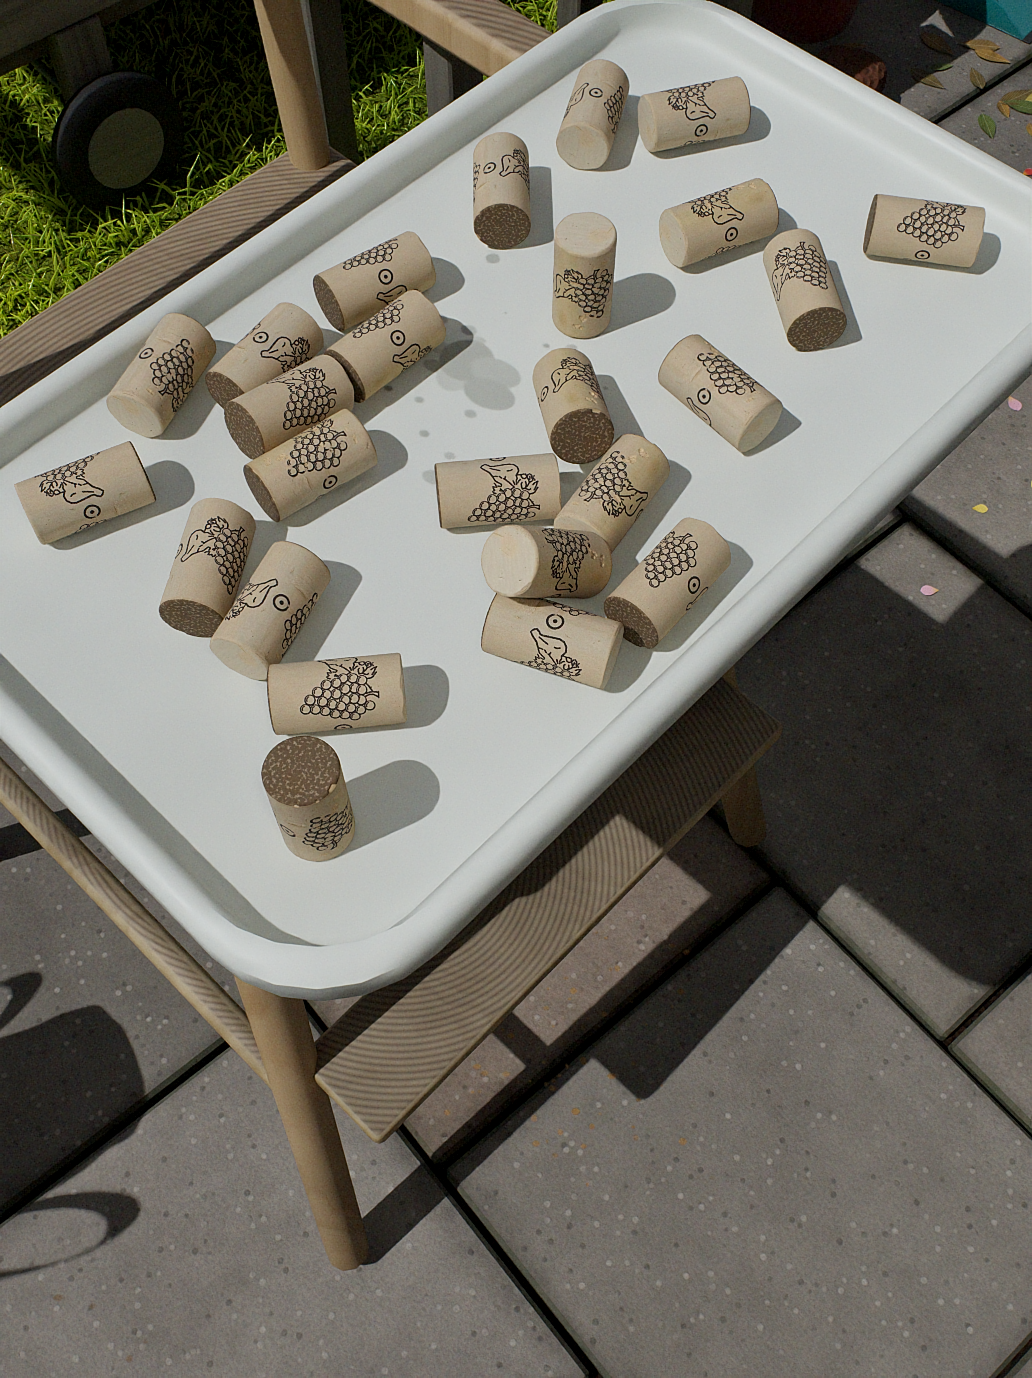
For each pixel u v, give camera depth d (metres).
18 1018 1.198
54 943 1.232
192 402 0.541
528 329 0.559
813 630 1.390
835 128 0.618
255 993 0.771
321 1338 1.075
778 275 0.550
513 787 0.460
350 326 0.551
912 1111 1.159
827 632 1.389
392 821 0.454
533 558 0.448
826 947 1.229
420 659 0.484
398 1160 1.140
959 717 1.341
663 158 0.609
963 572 1.424
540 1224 1.116
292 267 0.575
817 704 1.348
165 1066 1.178
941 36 1.846
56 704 0.475
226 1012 0.916
